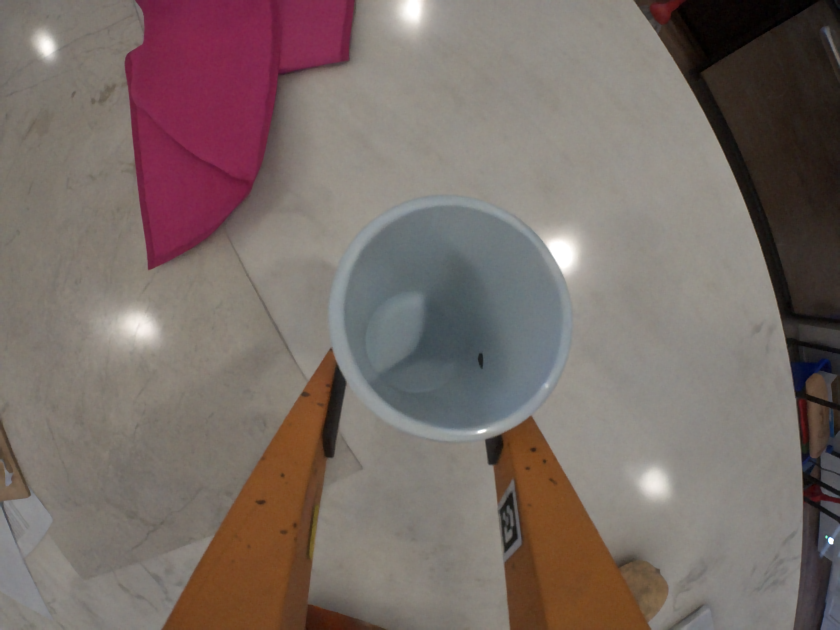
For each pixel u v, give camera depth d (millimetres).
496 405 81
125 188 189
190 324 199
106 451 202
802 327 1093
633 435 218
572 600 52
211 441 205
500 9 192
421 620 224
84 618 214
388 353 125
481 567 221
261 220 197
